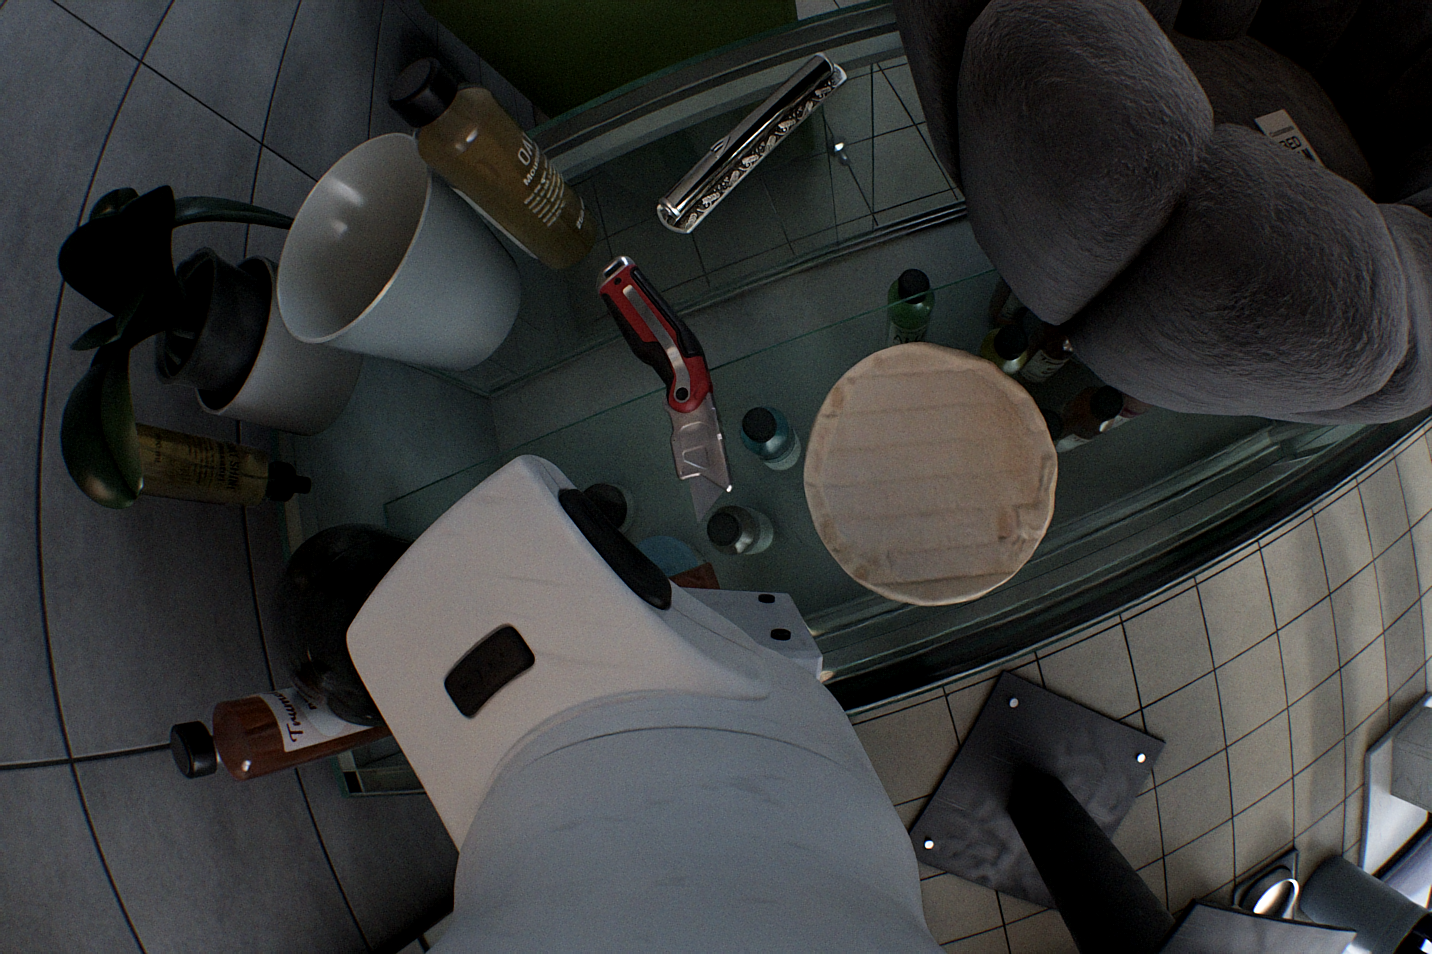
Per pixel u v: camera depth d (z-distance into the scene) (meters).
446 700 0.103
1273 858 0.838
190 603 0.306
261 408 0.333
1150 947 0.419
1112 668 1.042
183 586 0.304
